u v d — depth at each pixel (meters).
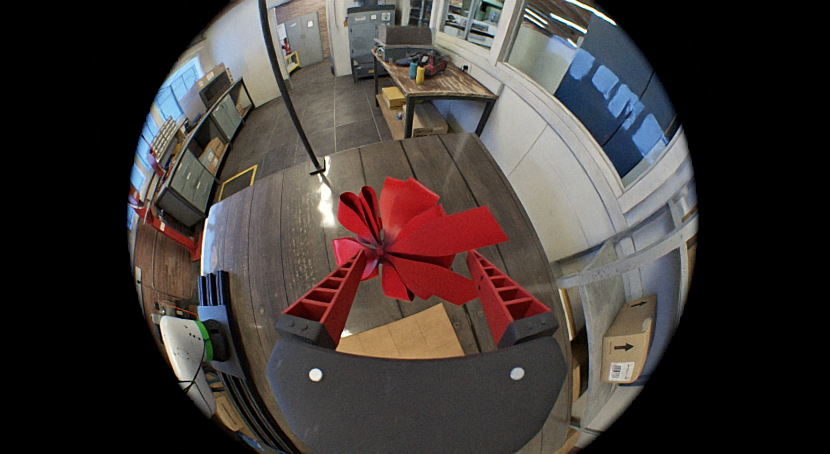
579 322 0.525
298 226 0.455
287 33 1.848
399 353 0.344
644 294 0.212
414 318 0.384
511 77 0.724
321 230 0.458
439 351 0.352
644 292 0.215
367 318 0.378
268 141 1.715
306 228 0.455
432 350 0.352
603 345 0.242
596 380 0.178
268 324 0.326
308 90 2.324
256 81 1.699
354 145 1.703
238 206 0.458
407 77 0.887
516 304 0.088
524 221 0.524
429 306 0.402
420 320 0.383
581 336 0.584
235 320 0.299
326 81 2.478
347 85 2.358
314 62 3.178
